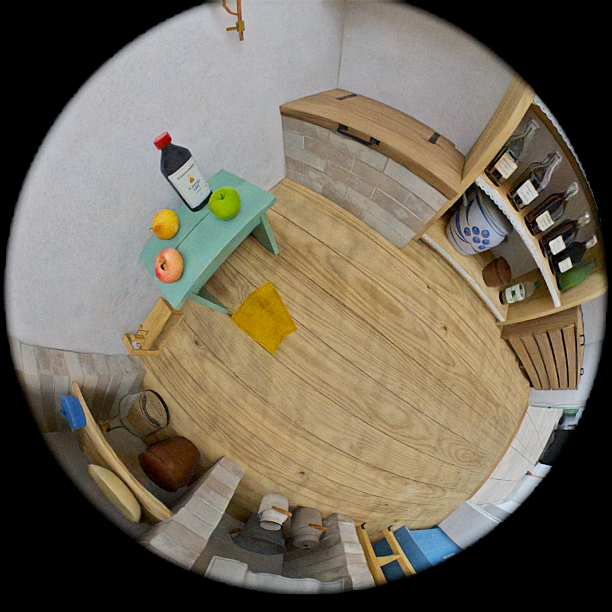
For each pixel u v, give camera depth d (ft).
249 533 0.821
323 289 2.319
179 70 0.437
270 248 2.302
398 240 2.345
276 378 2.030
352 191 2.195
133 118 0.507
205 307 2.227
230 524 1.087
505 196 1.012
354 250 2.437
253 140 1.714
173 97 0.636
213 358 2.069
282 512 1.153
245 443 1.789
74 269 0.712
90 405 0.874
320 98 1.578
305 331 2.173
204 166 1.481
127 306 1.565
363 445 1.792
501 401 1.779
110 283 1.207
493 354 2.031
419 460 1.653
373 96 1.631
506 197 1.010
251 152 1.845
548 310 0.967
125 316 1.588
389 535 0.906
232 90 0.970
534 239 0.906
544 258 0.857
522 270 1.783
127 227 1.127
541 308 1.135
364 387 2.003
